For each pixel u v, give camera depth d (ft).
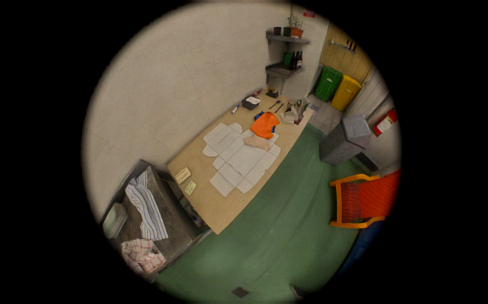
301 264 2.273
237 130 2.478
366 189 2.362
